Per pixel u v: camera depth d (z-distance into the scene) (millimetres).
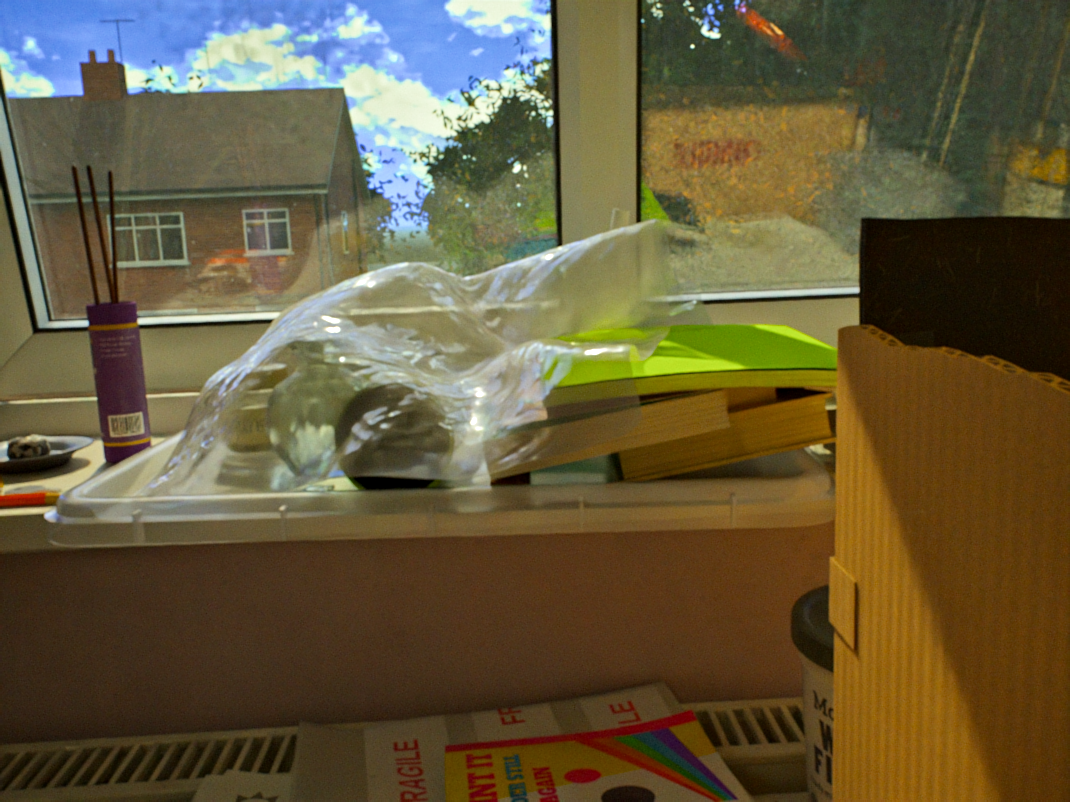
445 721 591
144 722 621
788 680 635
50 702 616
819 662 426
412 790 511
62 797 532
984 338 312
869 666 301
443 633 619
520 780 502
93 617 608
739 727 574
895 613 278
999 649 219
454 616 618
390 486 562
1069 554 190
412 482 571
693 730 552
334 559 608
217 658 616
